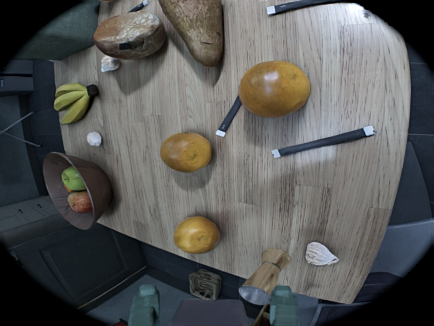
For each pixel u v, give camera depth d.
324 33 0.197
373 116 0.197
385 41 0.171
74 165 0.381
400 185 0.872
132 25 0.251
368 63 0.186
